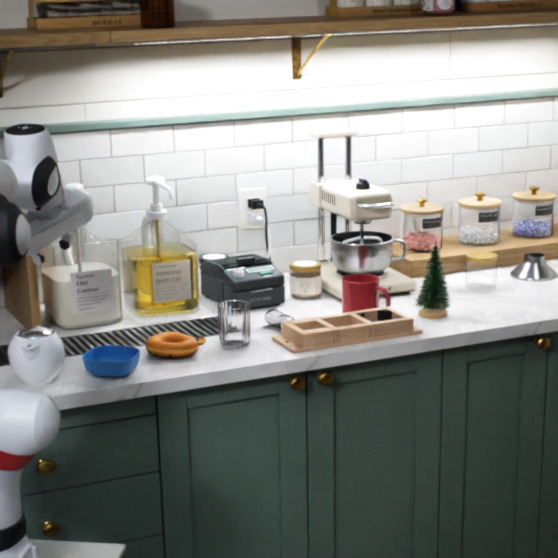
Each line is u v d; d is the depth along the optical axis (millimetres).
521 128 3427
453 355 2813
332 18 3007
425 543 2939
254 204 3126
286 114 3121
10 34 2652
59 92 2917
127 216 3044
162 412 2560
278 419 2684
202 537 2696
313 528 2797
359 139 3238
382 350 2688
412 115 3279
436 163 3351
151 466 2587
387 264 3048
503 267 3288
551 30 3405
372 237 3070
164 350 2596
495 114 3380
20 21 2834
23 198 2217
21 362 2434
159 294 2865
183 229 3114
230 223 3160
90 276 2784
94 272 2786
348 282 2846
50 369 2452
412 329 2740
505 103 3384
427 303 2865
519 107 3405
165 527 2643
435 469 2887
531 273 3158
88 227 3013
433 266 2845
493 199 3326
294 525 2774
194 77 3038
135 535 2619
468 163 3392
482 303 2974
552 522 3081
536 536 3074
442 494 2917
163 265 2848
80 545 2197
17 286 2834
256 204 3125
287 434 2697
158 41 2790
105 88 2958
